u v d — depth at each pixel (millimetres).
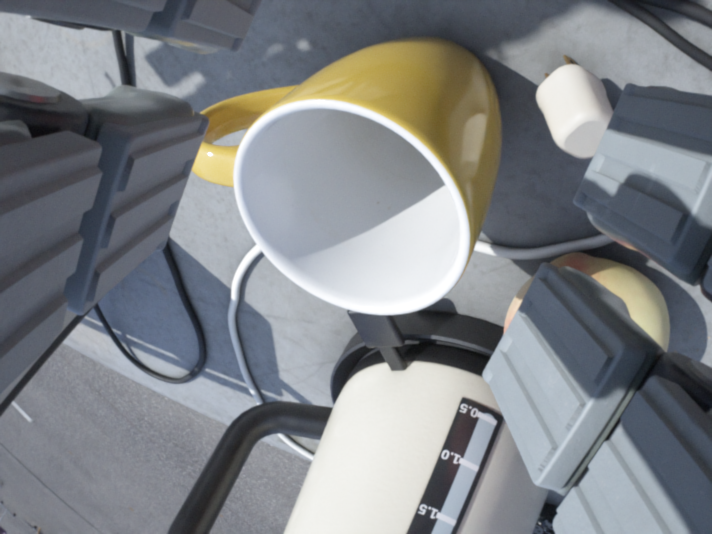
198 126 72
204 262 434
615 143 72
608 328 61
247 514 2938
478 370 348
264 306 438
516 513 313
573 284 75
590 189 75
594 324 64
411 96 186
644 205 61
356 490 305
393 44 222
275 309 435
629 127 71
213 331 488
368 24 270
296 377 482
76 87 371
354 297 235
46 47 357
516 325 82
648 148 64
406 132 175
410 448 315
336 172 268
